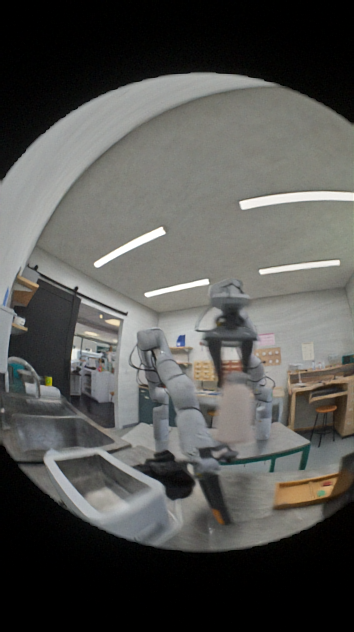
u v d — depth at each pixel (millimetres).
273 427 893
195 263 2027
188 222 1389
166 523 104
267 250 1719
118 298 2753
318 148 499
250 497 203
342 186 715
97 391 3626
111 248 1658
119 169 776
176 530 91
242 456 560
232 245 1689
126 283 2483
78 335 6874
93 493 113
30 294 836
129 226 1377
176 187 1018
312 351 2292
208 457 252
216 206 1207
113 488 155
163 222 1375
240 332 350
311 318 2459
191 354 3176
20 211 131
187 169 865
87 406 2901
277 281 2367
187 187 1023
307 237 1418
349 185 670
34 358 1181
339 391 1649
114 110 88
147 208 1197
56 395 777
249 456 551
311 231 1324
